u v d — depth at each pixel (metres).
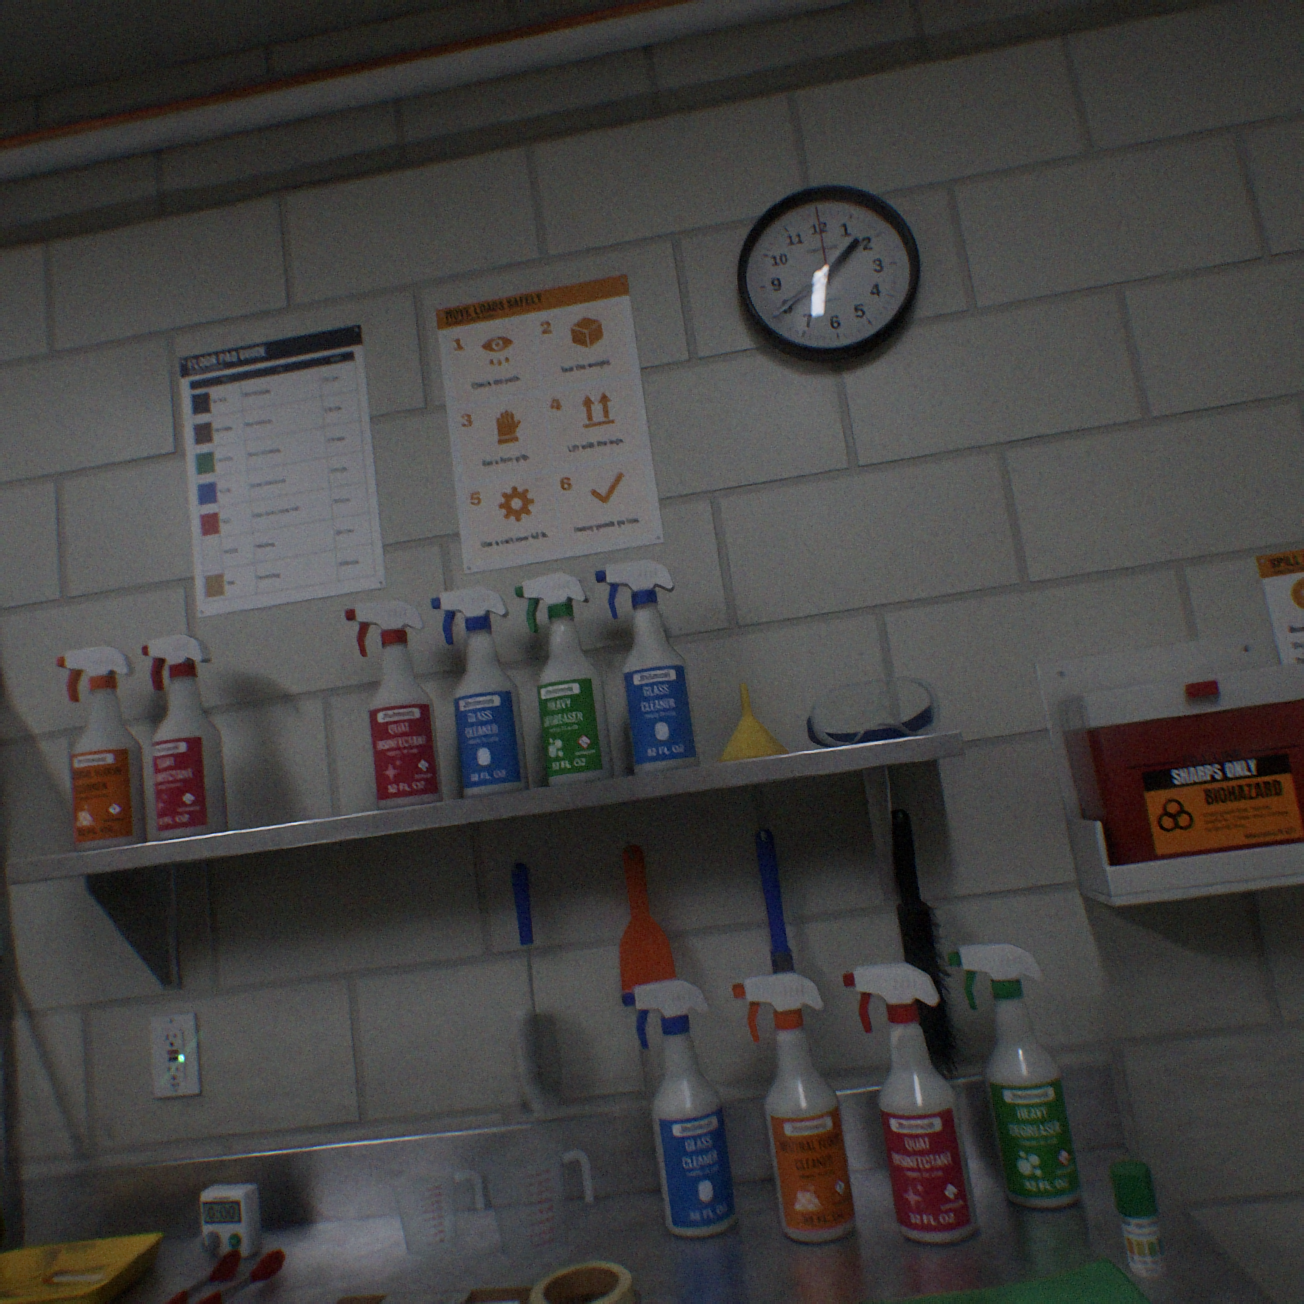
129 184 1.632
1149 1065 1.287
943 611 1.392
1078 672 1.354
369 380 1.537
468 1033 1.394
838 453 1.437
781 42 1.529
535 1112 1.321
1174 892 1.184
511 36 1.496
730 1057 1.349
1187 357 1.396
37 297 1.625
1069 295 1.430
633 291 1.506
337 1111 1.401
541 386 1.501
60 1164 1.438
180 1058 1.429
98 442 1.578
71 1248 1.320
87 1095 1.448
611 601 1.335
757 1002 1.177
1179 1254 0.984
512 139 1.561
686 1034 1.224
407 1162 1.362
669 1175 1.181
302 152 1.602
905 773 1.369
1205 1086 1.276
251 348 1.566
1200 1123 1.272
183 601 1.527
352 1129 1.398
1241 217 1.412
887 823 1.270
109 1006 1.462
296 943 1.439
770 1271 1.062
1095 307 1.420
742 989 1.180
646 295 1.502
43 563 1.563
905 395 1.437
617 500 1.464
